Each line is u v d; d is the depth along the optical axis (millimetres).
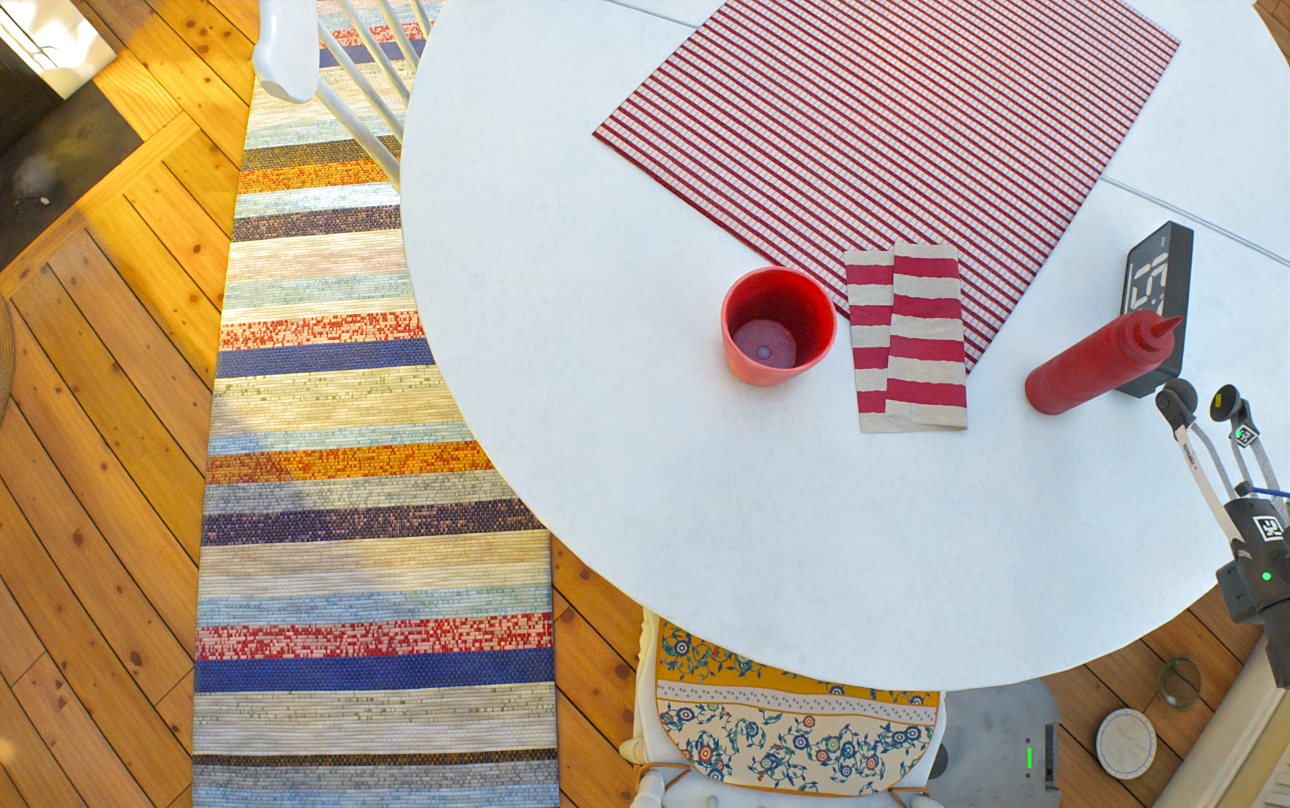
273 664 1364
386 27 1774
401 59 1745
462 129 820
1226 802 1142
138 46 1785
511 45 853
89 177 1671
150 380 1528
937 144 813
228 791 1298
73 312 1574
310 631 1381
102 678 1357
